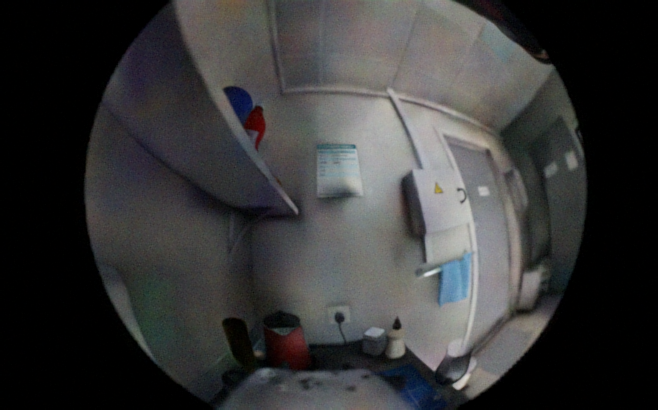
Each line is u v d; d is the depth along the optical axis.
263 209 0.450
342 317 0.390
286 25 0.464
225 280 0.296
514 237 0.592
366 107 0.898
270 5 0.248
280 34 0.520
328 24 0.498
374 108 0.903
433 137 0.857
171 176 0.162
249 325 0.315
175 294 0.104
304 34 0.555
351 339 0.390
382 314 0.445
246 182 0.249
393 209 0.632
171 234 0.149
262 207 0.414
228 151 0.156
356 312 0.449
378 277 0.514
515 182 0.680
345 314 0.419
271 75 0.651
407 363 0.172
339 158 0.705
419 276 0.506
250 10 0.183
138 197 0.075
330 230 0.579
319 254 0.539
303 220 0.587
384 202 0.642
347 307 0.434
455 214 0.529
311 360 0.225
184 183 0.203
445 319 0.404
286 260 0.518
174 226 0.162
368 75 0.902
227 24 0.145
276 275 0.489
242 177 0.228
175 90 0.051
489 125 1.146
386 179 0.688
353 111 0.867
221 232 0.336
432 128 0.899
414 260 0.545
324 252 0.544
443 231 0.602
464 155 0.939
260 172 0.219
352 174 0.676
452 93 0.912
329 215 0.603
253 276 0.473
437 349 0.312
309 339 0.380
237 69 0.321
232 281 0.330
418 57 0.673
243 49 0.300
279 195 0.328
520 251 0.525
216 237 0.307
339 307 0.433
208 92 0.073
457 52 0.495
